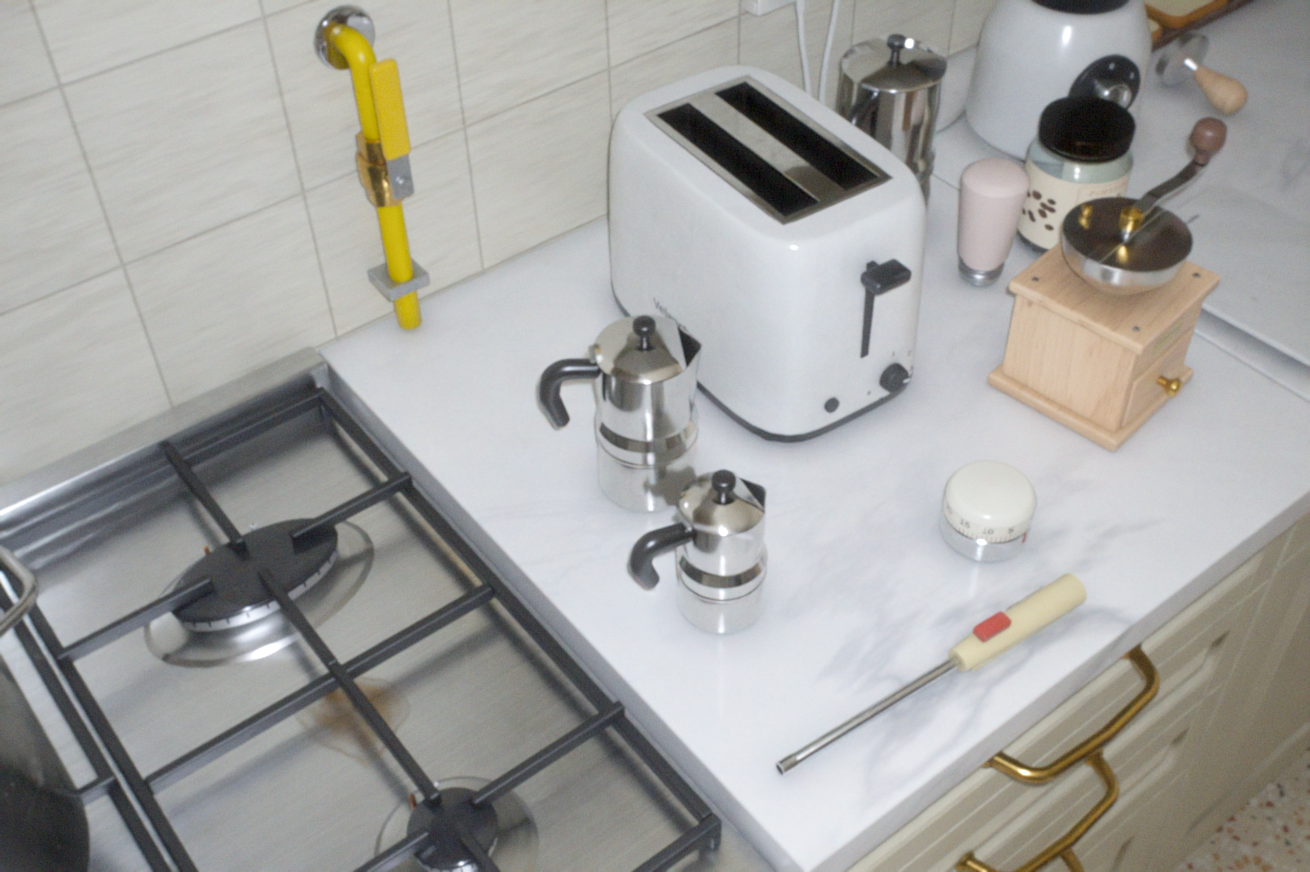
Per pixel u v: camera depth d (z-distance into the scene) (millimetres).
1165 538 1060
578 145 1292
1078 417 1137
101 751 948
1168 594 1023
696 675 978
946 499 1039
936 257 1308
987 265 1252
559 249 1326
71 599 1076
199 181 1071
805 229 1022
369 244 1205
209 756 948
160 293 1103
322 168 1133
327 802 949
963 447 1132
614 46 1253
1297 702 1660
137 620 1014
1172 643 1202
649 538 936
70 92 972
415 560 1099
